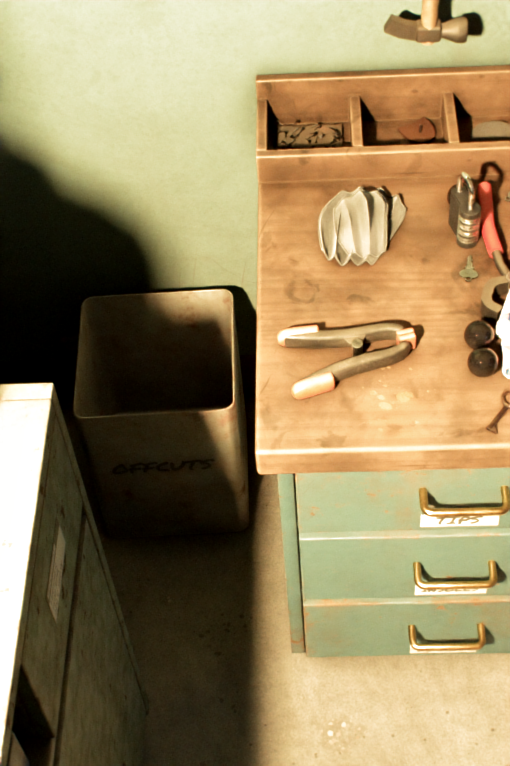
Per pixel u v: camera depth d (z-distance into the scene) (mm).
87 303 1923
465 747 1787
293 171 1618
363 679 1860
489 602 1676
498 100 1671
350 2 1573
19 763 1123
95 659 1386
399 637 1756
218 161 1780
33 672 1094
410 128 1679
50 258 1936
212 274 1964
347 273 1526
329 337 1436
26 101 1697
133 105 1702
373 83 1649
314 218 1589
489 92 1661
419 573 1583
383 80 1646
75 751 1263
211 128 1733
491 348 1441
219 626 1926
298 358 1447
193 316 1961
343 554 1578
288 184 1630
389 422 1383
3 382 2180
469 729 1803
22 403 1197
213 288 1989
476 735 1797
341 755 1789
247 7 1579
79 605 1305
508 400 1394
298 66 1650
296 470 1393
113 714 1490
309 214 1594
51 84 1675
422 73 1639
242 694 1855
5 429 1179
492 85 1651
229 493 1937
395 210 1574
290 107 1681
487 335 1417
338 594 1660
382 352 1415
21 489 1135
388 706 1831
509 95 1664
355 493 1469
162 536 2032
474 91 1659
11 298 2009
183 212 1859
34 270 1958
